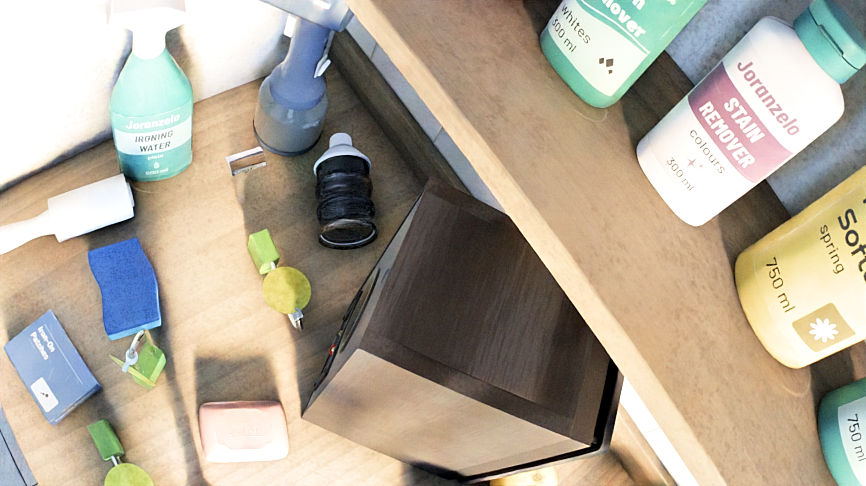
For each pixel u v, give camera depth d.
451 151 0.745
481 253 0.444
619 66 0.349
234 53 0.709
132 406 0.553
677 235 0.362
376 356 0.381
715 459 0.298
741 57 0.287
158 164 0.642
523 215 0.338
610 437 0.412
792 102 0.270
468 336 0.410
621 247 0.340
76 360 0.528
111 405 0.544
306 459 0.598
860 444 0.298
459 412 0.422
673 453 0.651
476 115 0.345
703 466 0.302
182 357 0.598
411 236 0.430
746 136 0.302
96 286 0.592
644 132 0.396
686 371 0.318
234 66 0.733
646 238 0.351
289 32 0.621
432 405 0.428
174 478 0.536
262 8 0.668
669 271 0.346
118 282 0.579
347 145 0.723
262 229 0.698
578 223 0.336
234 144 0.734
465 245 0.442
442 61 0.356
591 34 0.350
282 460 0.588
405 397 0.432
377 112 0.812
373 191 0.776
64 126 0.591
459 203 0.457
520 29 0.398
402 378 0.400
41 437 0.495
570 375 0.424
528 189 0.334
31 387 0.494
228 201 0.698
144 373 0.541
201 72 0.697
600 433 0.419
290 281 0.641
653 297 0.332
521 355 0.418
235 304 0.647
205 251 0.660
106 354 0.565
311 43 0.609
